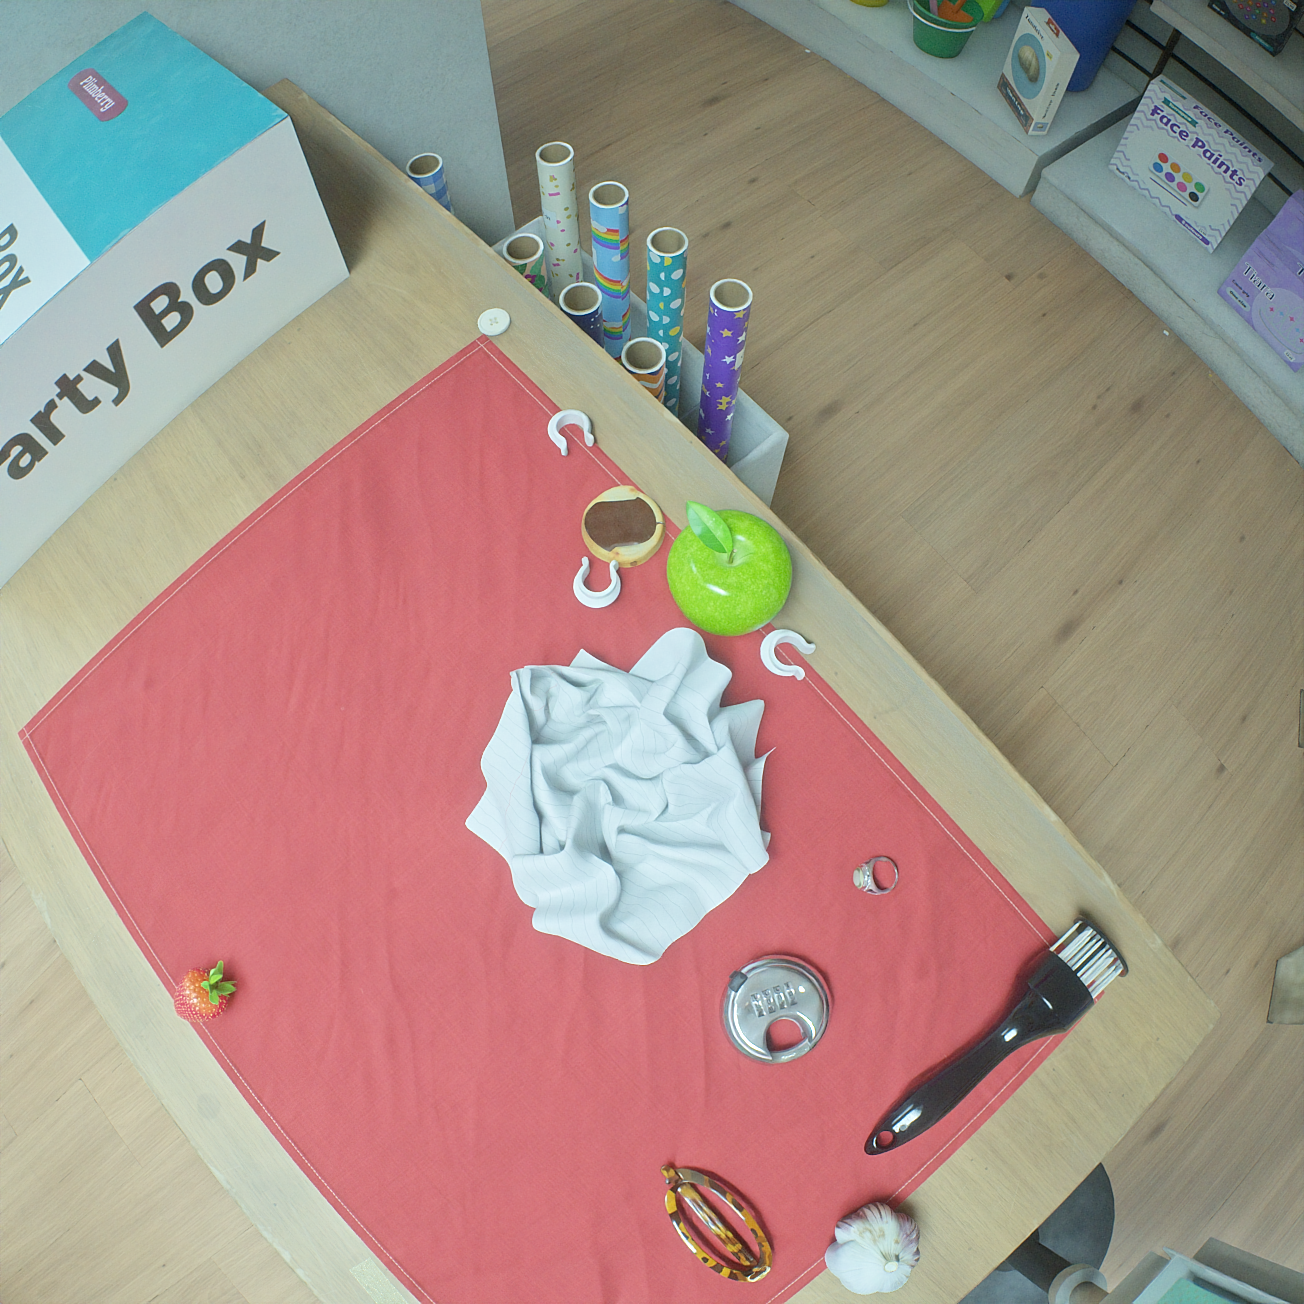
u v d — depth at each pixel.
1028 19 1.567
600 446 0.687
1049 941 0.597
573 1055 0.576
